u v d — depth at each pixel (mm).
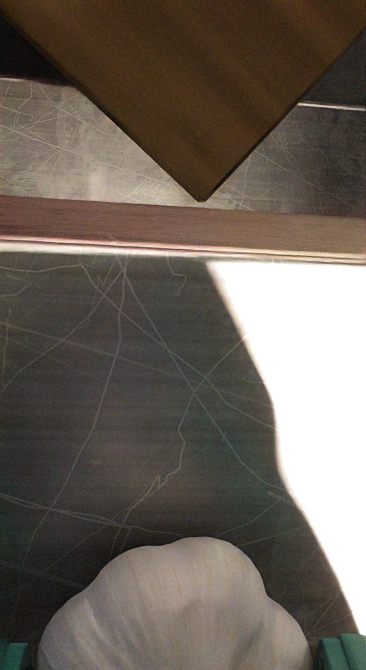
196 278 189
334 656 181
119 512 202
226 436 200
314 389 200
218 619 175
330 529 212
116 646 173
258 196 894
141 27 291
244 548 210
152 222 208
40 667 180
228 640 175
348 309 196
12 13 284
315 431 204
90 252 184
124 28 291
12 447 193
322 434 204
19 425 192
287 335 196
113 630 174
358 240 211
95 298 186
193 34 295
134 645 171
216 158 308
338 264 193
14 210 206
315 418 203
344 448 206
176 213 219
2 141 839
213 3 293
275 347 196
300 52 302
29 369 189
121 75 295
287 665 181
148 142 302
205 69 299
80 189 864
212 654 173
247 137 307
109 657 173
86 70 293
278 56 301
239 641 175
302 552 212
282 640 185
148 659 170
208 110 303
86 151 854
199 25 294
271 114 306
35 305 185
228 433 200
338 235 214
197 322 191
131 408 195
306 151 888
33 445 194
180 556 184
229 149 308
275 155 884
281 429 202
